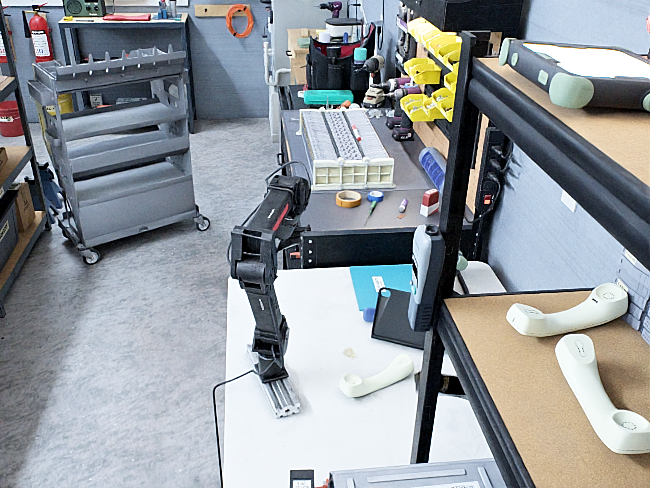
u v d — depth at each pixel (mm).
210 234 3794
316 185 2244
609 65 713
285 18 4714
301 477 1119
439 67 2381
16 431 2421
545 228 1709
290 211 1467
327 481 1156
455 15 1715
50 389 2623
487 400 869
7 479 2228
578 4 1492
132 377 2695
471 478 1102
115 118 3413
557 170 636
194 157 4841
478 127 2008
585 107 690
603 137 608
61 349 2846
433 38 2172
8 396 2583
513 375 916
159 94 3646
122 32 5188
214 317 3075
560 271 1636
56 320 3031
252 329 1765
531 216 1792
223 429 2449
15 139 5104
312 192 2241
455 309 1056
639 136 613
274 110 5022
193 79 5443
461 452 1395
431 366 1129
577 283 1552
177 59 3221
